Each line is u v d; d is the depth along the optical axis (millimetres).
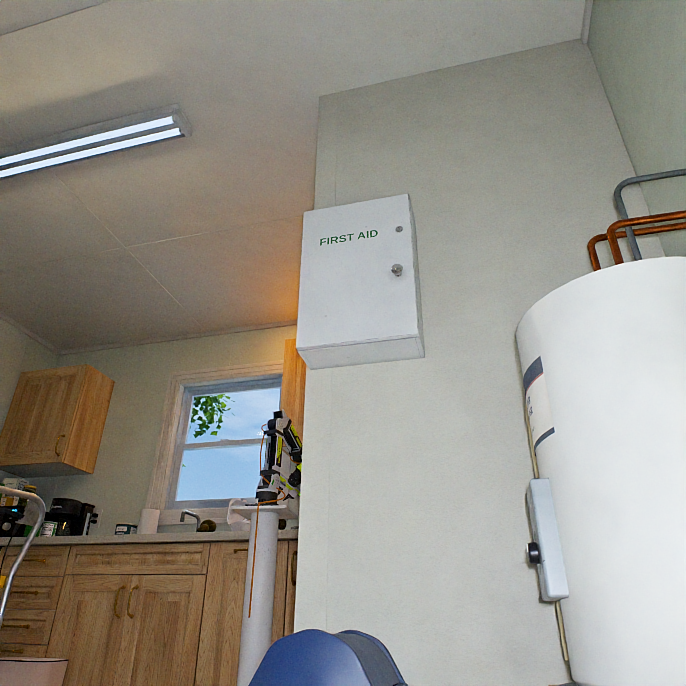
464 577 1202
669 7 1236
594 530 735
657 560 659
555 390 858
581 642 727
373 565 1264
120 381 3909
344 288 1498
